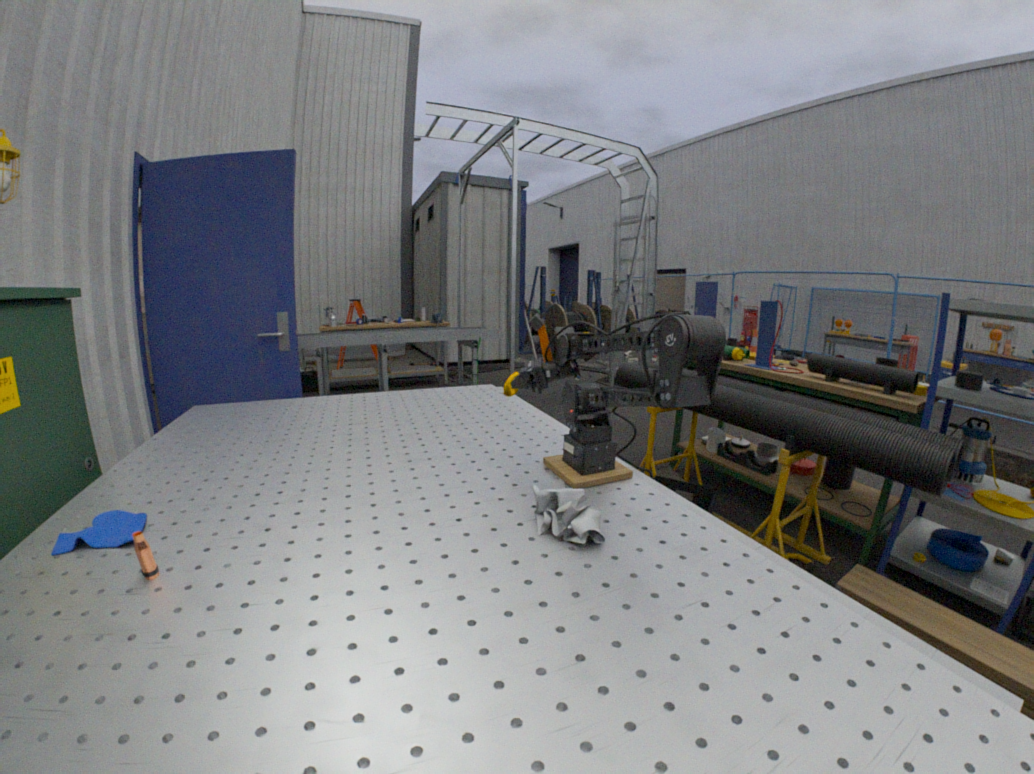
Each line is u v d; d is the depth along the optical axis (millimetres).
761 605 475
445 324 5475
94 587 400
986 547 1355
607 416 907
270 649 384
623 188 5441
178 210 1656
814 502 1759
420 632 446
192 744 246
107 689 266
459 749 298
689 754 284
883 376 1574
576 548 637
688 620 464
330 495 778
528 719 334
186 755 234
